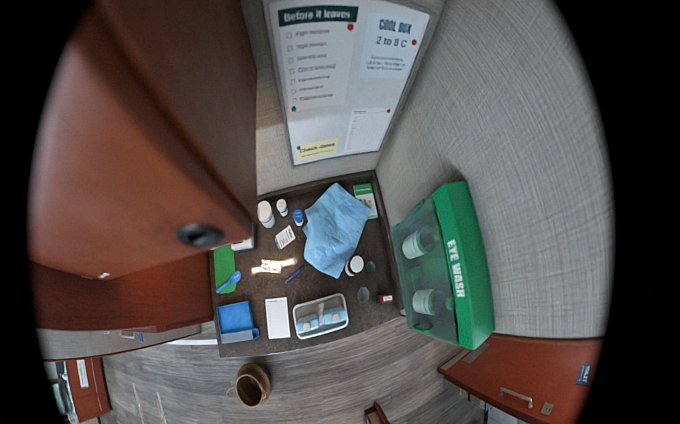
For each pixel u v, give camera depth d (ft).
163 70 0.171
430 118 1.237
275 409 4.533
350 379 4.822
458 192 0.953
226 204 0.500
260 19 0.716
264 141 1.697
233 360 4.827
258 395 4.475
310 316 2.211
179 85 0.226
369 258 2.623
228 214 0.512
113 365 3.935
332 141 1.906
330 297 2.411
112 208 0.234
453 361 4.577
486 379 2.810
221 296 2.448
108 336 1.449
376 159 2.483
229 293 2.464
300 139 1.767
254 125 0.874
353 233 2.662
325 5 0.703
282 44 0.879
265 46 0.885
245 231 0.663
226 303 2.430
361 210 2.676
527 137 0.423
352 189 2.847
